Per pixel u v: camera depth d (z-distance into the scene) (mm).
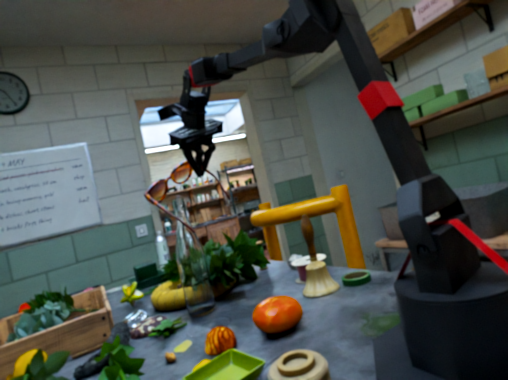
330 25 404
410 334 350
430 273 337
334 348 460
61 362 569
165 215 7077
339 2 400
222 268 835
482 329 302
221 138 7374
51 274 2318
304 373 254
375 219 3778
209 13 2633
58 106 2476
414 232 337
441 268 328
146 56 2827
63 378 518
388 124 372
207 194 7351
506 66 1579
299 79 3339
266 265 1068
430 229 350
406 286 377
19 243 2246
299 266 815
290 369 256
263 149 3219
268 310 547
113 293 1372
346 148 3720
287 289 789
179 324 743
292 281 846
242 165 7487
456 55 2018
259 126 3232
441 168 2233
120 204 2580
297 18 412
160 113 765
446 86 2103
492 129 1922
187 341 614
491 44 1849
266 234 2135
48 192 2360
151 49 2855
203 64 594
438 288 334
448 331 314
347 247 1508
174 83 2908
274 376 262
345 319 542
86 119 2550
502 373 298
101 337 721
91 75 2609
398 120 381
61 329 690
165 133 6692
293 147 3396
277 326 530
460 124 2072
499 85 1629
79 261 2405
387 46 2174
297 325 569
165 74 2881
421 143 2263
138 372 493
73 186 2435
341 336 489
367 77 382
